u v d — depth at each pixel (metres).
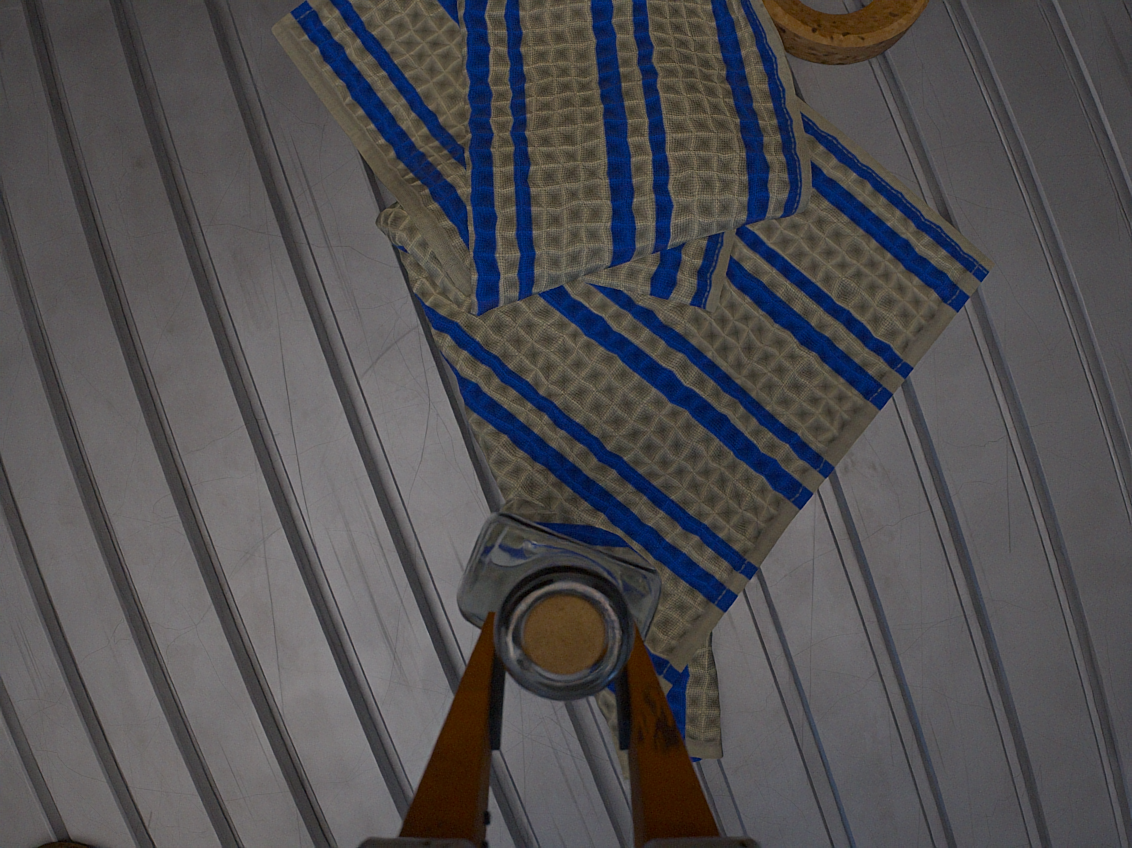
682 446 0.364
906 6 0.345
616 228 0.343
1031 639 0.372
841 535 0.386
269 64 0.377
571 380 0.369
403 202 0.351
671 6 0.364
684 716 0.370
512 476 0.363
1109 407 0.373
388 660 0.382
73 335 0.383
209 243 0.380
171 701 0.394
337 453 0.380
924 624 0.374
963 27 0.375
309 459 0.381
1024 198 0.369
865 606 0.386
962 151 0.368
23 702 0.389
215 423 0.382
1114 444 0.379
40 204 0.382
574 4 0.364
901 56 0.368
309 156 0.377
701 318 0.363
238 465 0.382
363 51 0.373
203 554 0.390
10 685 0.389
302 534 0.394
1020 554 0.371
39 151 0.381
